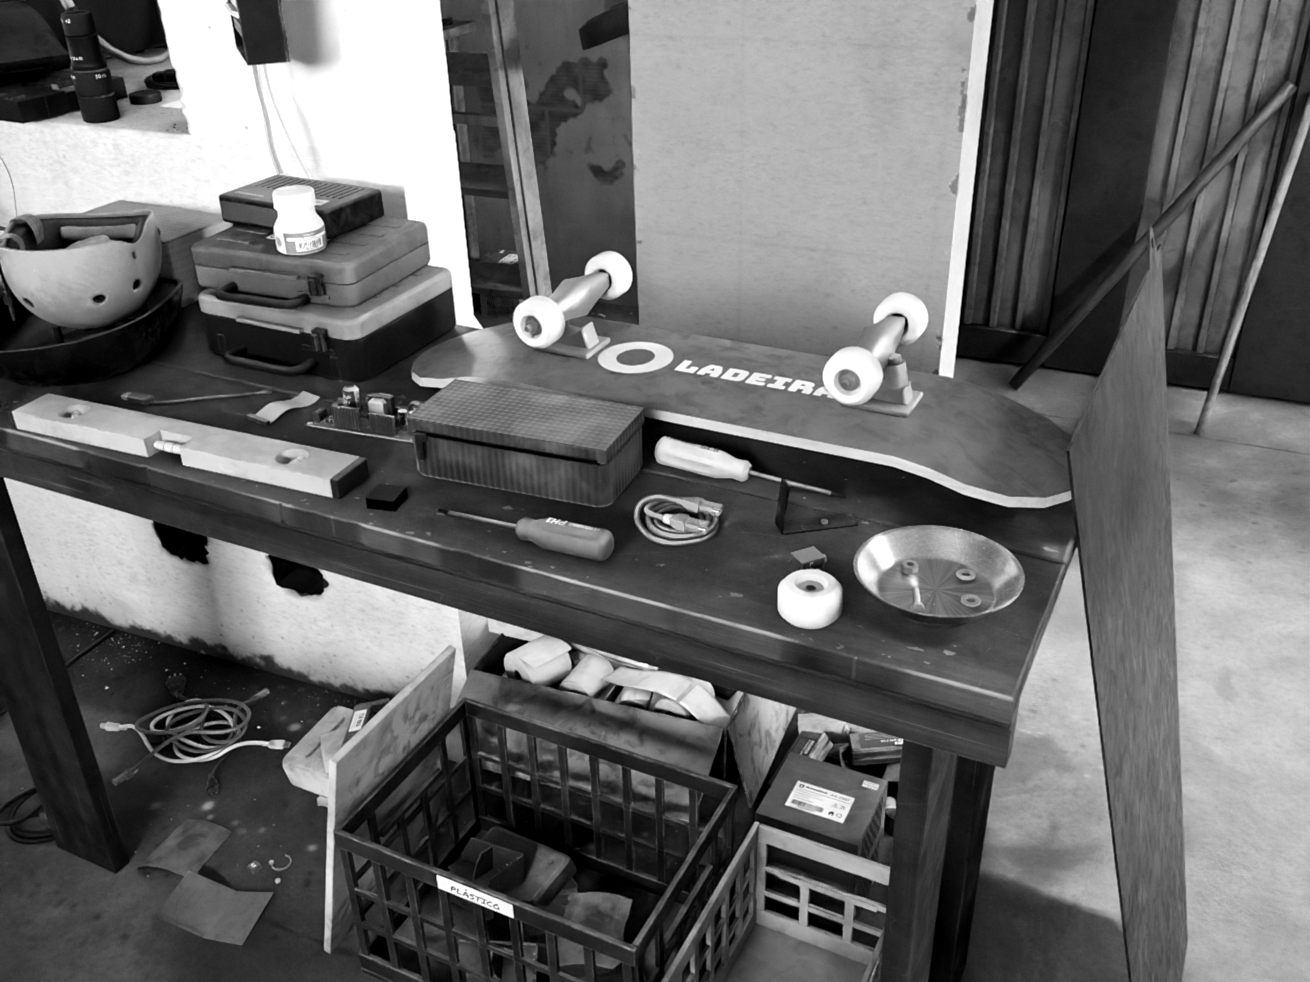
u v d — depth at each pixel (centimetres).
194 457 128.5
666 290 223.7
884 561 106.9
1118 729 128.2
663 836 174.2
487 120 247.4
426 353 151.1
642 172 214.6
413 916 158.9
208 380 148.9
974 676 95.7
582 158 373.9
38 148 191.9
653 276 223.4
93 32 182.0
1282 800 195.8
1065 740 209.2
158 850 192.0
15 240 146.3
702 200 212.6
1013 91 312.8
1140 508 141.3
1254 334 313.9
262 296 150.8
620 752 170.1
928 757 106.0
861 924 166.6
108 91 185.7
